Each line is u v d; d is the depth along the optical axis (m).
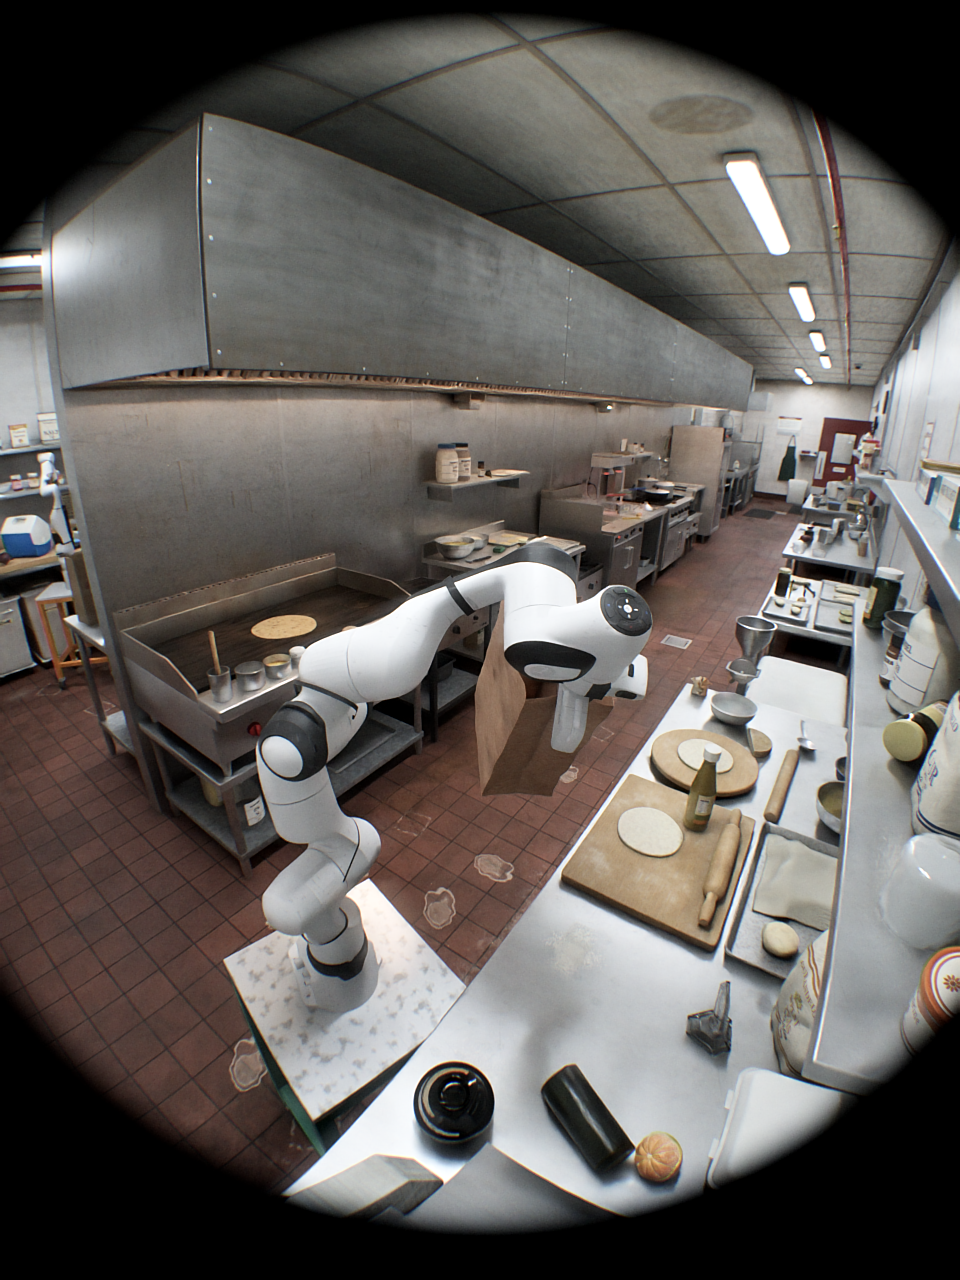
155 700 2.138
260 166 1.142
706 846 1.272
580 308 2.578
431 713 3.159
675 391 4.119
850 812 0.733
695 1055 0.831
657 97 1.394
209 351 1.194
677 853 1.252
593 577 4.664
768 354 7.679
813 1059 0.418
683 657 4.412
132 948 1.856
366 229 1.449
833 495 7.152
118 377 1.499
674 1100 0.762
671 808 1.401
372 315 1.555
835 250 2.652
